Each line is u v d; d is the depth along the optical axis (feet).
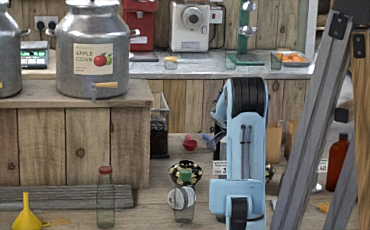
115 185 7.937
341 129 19.863
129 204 7.561
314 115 4.373
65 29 7.541
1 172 7.784
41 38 14.617
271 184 8.348
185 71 13.382
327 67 4.249
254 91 5.695
